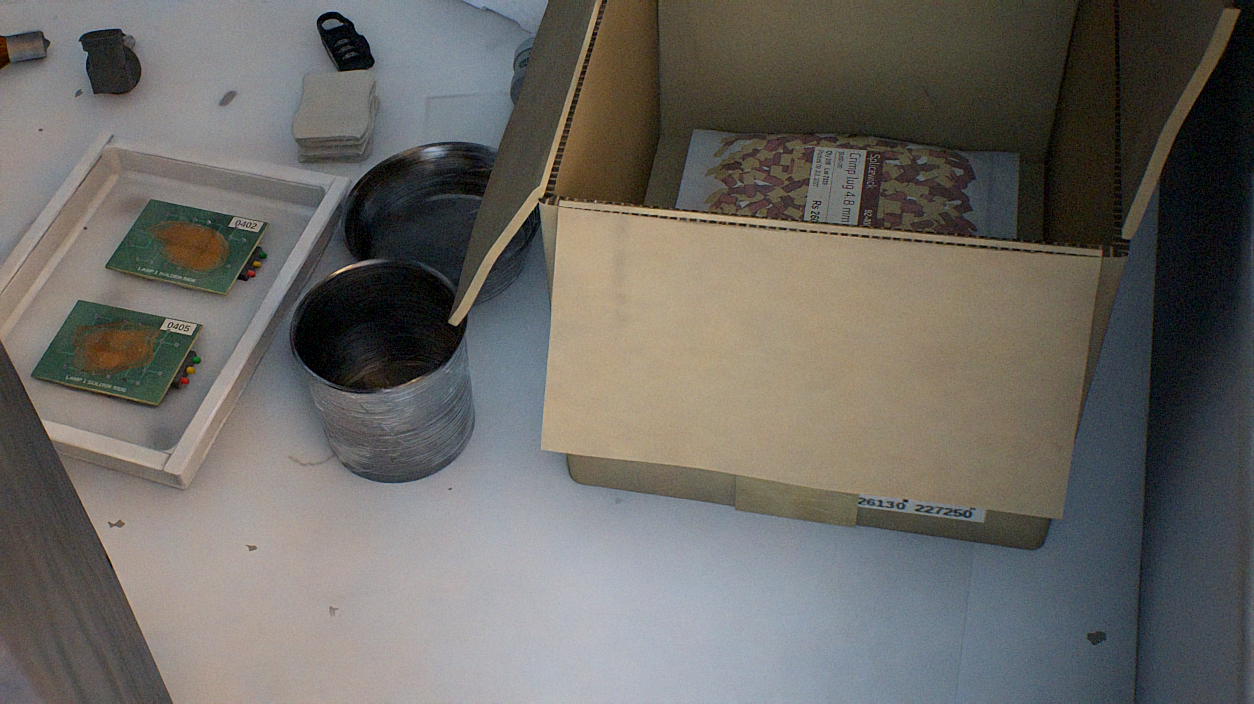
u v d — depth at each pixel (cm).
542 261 77.5
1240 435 44.9
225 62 91.9
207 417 71.2
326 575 67.6
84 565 37.8
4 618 15.4
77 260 82.4
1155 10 50.6
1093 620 60.5
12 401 40.2
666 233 54.9
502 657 63.6
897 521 63.9
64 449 73.6
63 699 17.2
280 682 64.5
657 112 78.9
